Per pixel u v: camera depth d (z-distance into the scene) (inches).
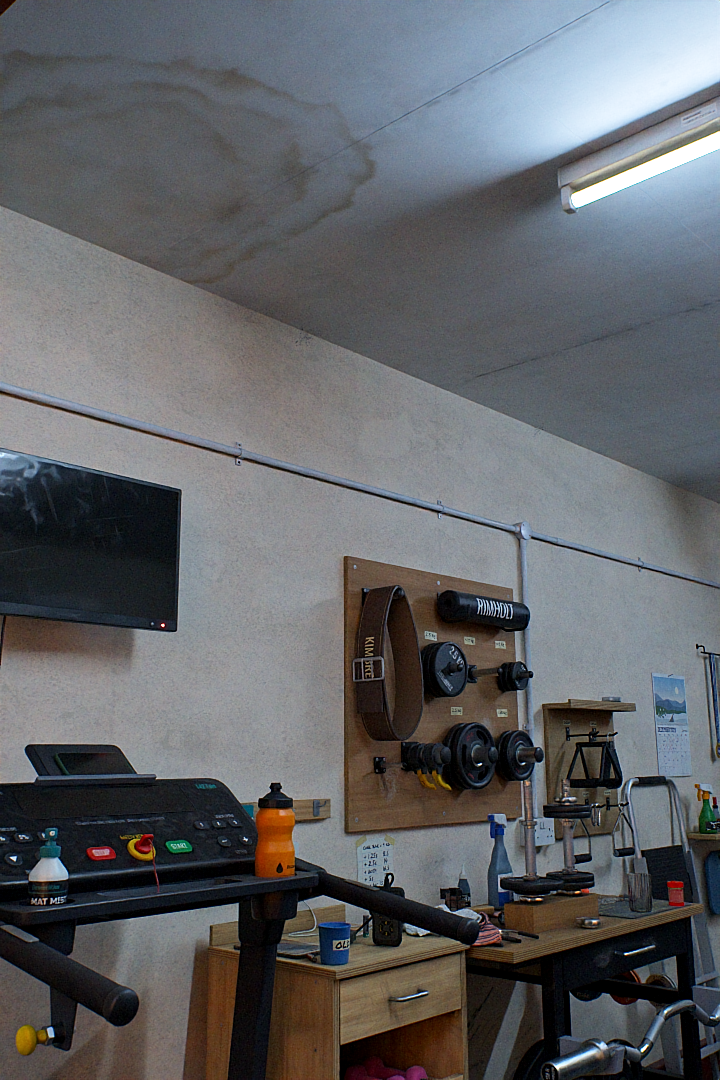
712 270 101.06
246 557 103.10
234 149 80.33
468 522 132.80
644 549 168.99
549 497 148.93
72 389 90.78
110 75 71.52
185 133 78.23
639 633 163.14
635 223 92.00
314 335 115.89
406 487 124.26
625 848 143.64
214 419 102.76
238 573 101.98
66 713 85.41
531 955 92.41
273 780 101.20
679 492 182.67
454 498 131.32
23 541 79.27
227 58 69.87
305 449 111.99
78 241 93.73
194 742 94.75
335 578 112.38
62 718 85.06
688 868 158.43
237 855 74.96
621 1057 91.46
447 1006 89.35
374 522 118.77
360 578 114.39
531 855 103.90
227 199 87.52
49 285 90.67
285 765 102.69
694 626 178.72
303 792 103.94
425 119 76.74
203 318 103.77
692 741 171.23
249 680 100.89
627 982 121.05
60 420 89.36
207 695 96.72
